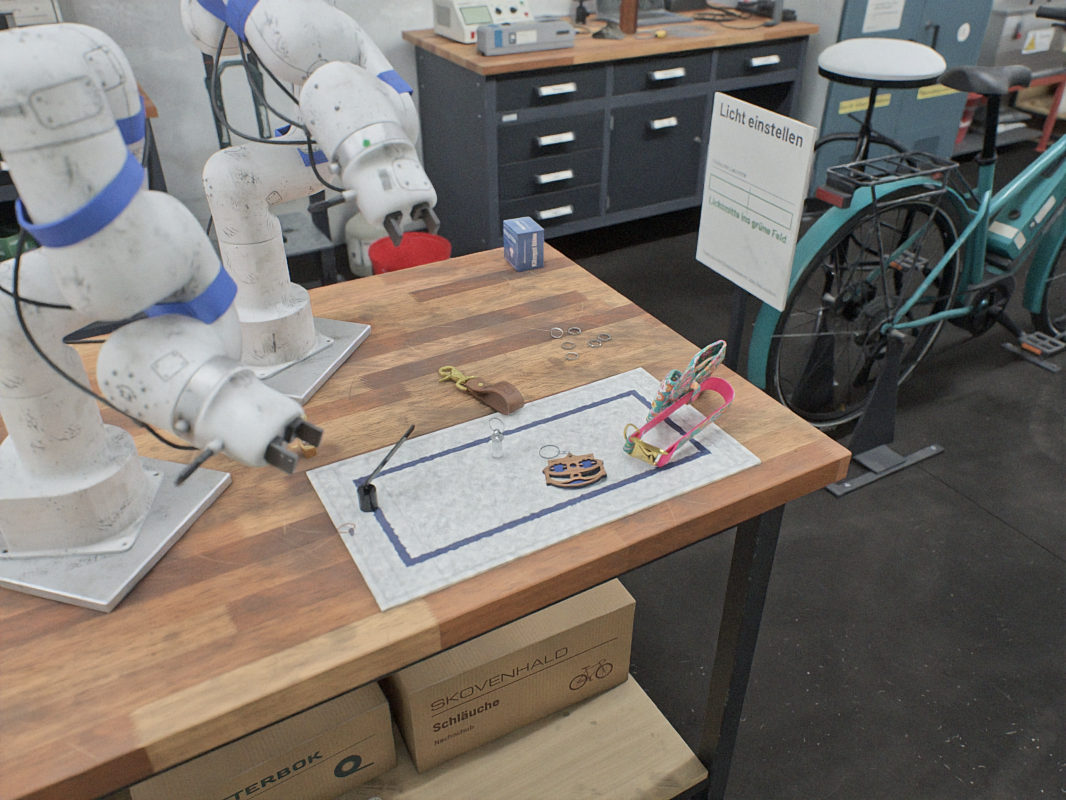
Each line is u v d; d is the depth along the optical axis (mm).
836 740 1658
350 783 1334
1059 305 3211
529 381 1165
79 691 741
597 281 1431
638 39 3162
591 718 1454
